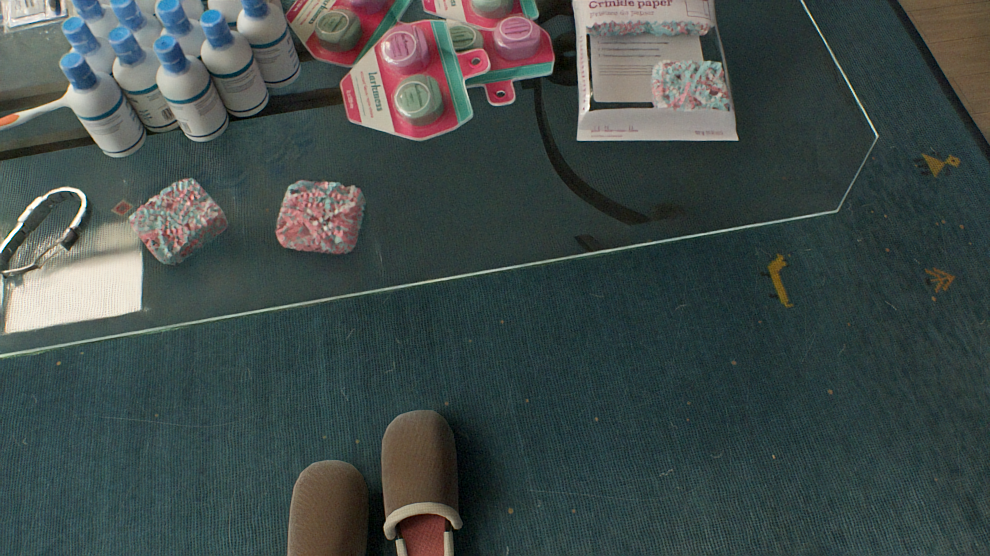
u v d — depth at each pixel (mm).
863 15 1358
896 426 994
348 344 1069
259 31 677
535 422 1009
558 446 992
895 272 1106
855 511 942
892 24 1346
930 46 1334
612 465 978
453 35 744
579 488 965
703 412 1010
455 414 1016
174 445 1003
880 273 1106
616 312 1084
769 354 1048
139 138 697
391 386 1037
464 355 1057
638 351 1055
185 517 957
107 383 1048
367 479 976
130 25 668
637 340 1063
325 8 788
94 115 649
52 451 1001
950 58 1319
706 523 940
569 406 1018
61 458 996
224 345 1072
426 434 948
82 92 638
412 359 1056
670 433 997
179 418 1021
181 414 1024
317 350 1066
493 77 735
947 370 1030
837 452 979
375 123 709
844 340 1055
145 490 974
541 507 955
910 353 1043
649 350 1055
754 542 928
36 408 1031
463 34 739
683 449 986
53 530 951
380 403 1026
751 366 1040
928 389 1017
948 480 957
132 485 978
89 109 642
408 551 909
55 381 1050
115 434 1011
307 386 1040
